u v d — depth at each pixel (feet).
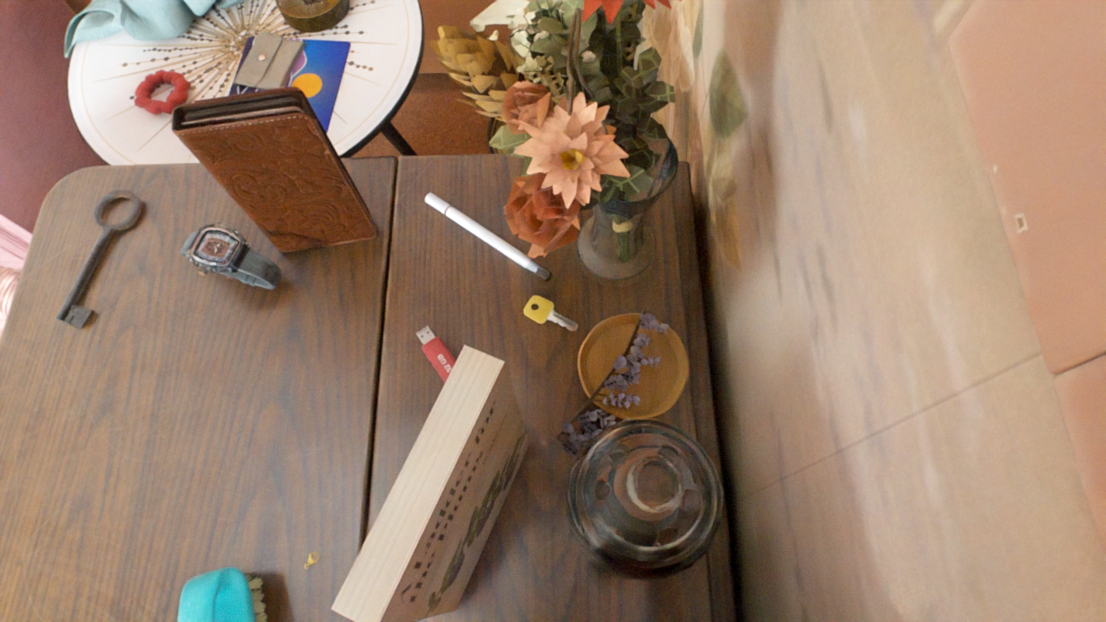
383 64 3.592
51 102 4.400
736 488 1.947
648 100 1.310
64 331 2.052
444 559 1.335
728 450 2.035
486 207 2.186
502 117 1.489
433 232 2.154
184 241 2.162
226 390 1.969
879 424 1.042
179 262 2.134
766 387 1.631
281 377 1.980
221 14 3.749
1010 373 0.730
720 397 2.125
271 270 2.008
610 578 1.755
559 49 1.235
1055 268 0.455
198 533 1.818
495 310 2.048
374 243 2.143
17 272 2.649
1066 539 0.652
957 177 0.820
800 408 1.396
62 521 1.838
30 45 4.232
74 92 3.559
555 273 2.091
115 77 3.593
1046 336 0.465
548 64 1.272
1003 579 0.749
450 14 4.941
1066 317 0.446
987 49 0.521
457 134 5.307
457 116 5.373
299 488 1.857
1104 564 0.605
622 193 1.758
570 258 2.110
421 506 1.093
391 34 3.670
